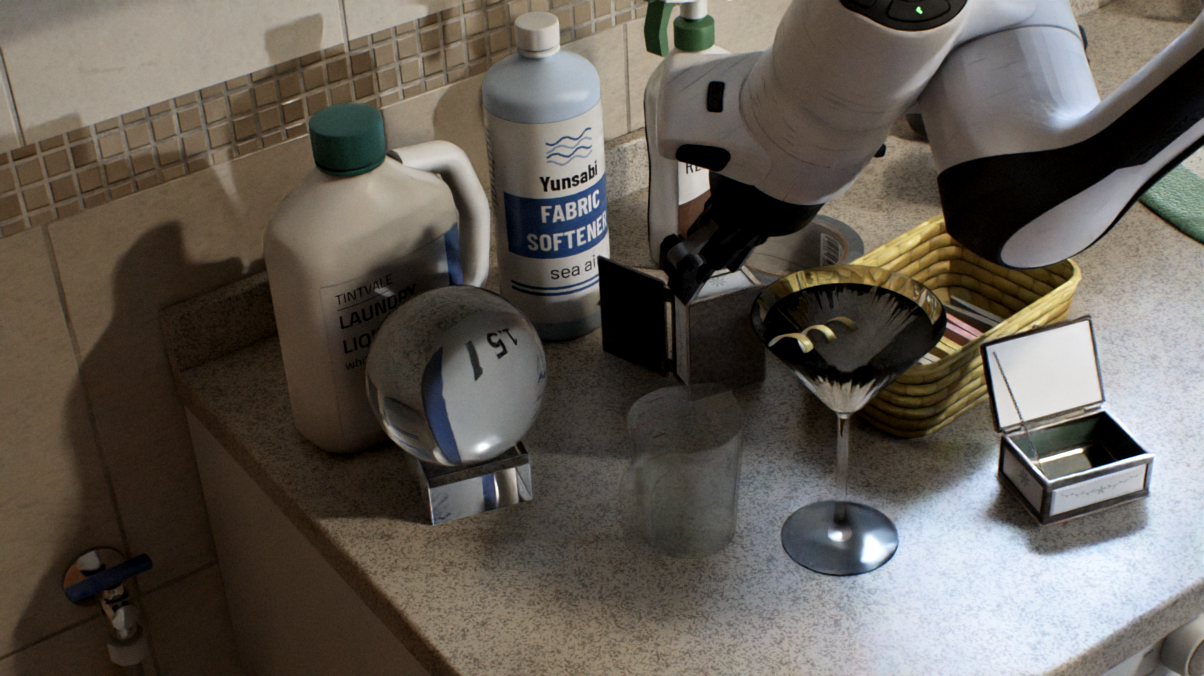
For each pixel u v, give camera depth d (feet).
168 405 4.639
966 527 3.920
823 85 3.249
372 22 4.465
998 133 3.230
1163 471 4.038
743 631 3.696
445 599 3.821
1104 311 4.557
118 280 4.387
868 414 4.197
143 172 4.292
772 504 4.016
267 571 4.585
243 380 4.509
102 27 4.066
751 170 3.522
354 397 4.137
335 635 4.293
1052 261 3.340
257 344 4.635
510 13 4.691
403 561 3.926
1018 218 3.213
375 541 3.985
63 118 4.113
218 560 4.970
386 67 4.549
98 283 4.360
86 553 4.685
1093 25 5.880
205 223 4.454
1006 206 3.209
